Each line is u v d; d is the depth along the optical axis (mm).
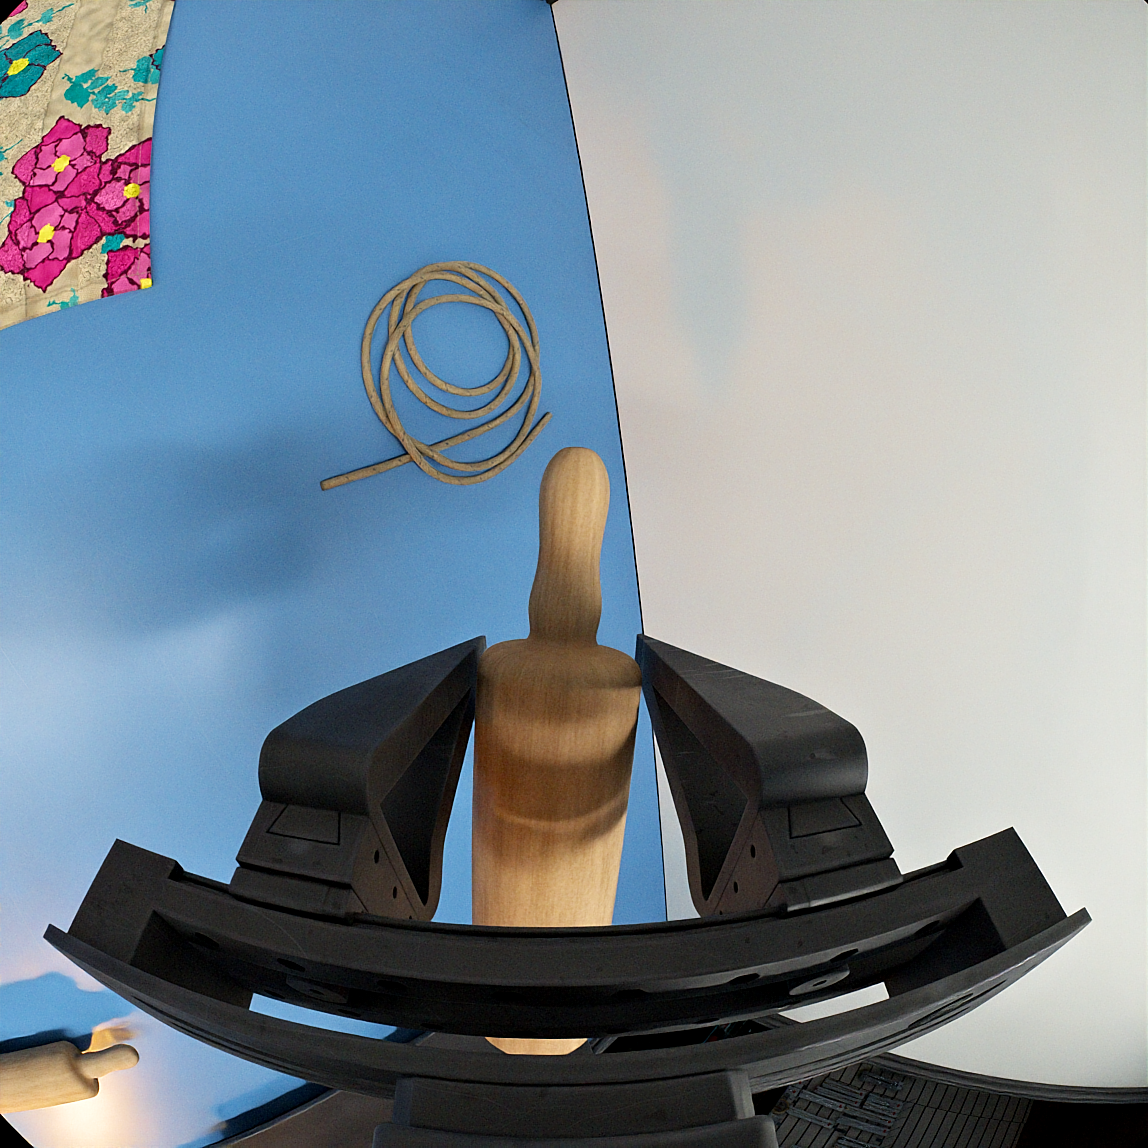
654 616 460
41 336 124
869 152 217
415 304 276
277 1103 195
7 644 127
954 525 266
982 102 149
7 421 119
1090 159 119
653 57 274
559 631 120
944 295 226
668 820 528
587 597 121
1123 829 193
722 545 391
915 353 252
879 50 173
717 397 356
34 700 137
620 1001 51
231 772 217
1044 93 116
